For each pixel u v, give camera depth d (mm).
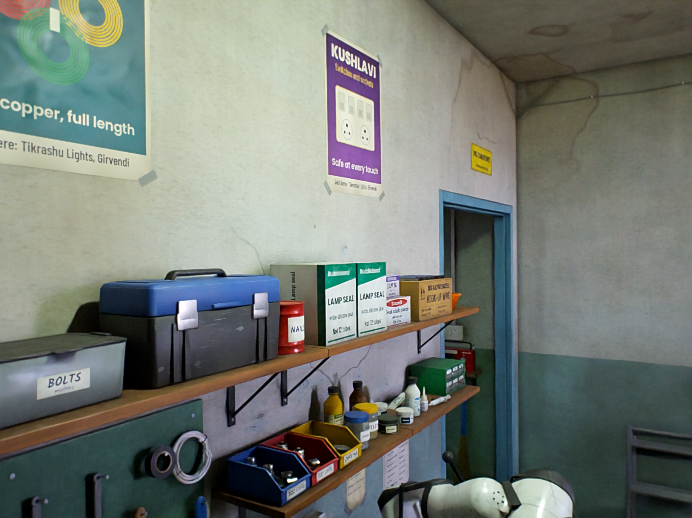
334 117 1709
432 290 1843
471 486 1061
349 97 1783
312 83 1612
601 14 2439
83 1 1005
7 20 894
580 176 3262
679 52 2926
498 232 3382
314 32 1622
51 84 955
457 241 3684
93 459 1008
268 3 1446
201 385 956
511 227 3370
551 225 3356
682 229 2987
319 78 1642
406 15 2143
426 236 2296
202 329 1003
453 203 2574
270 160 1451
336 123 1718
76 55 994
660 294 3049
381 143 1966
